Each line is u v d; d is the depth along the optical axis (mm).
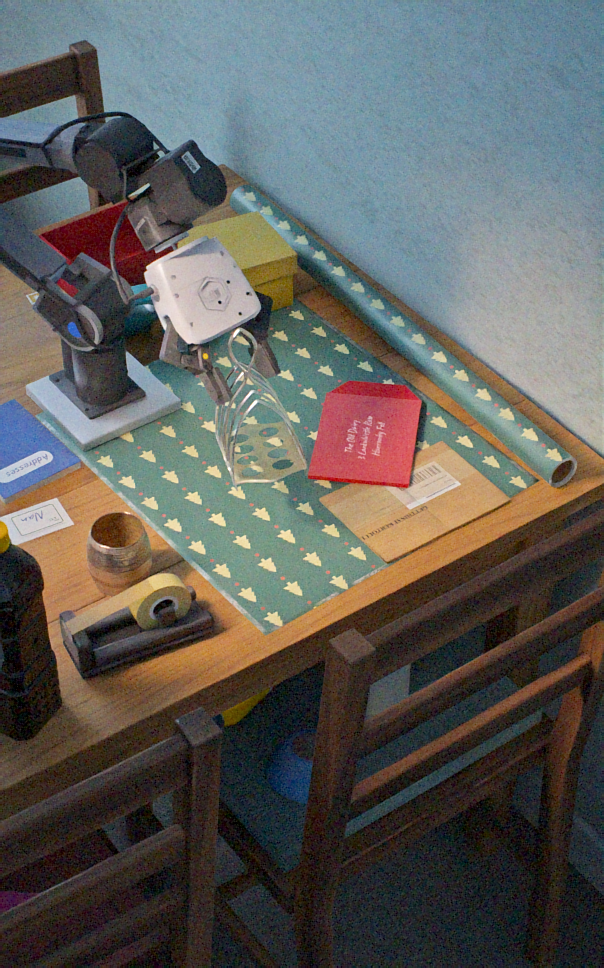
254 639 1751
